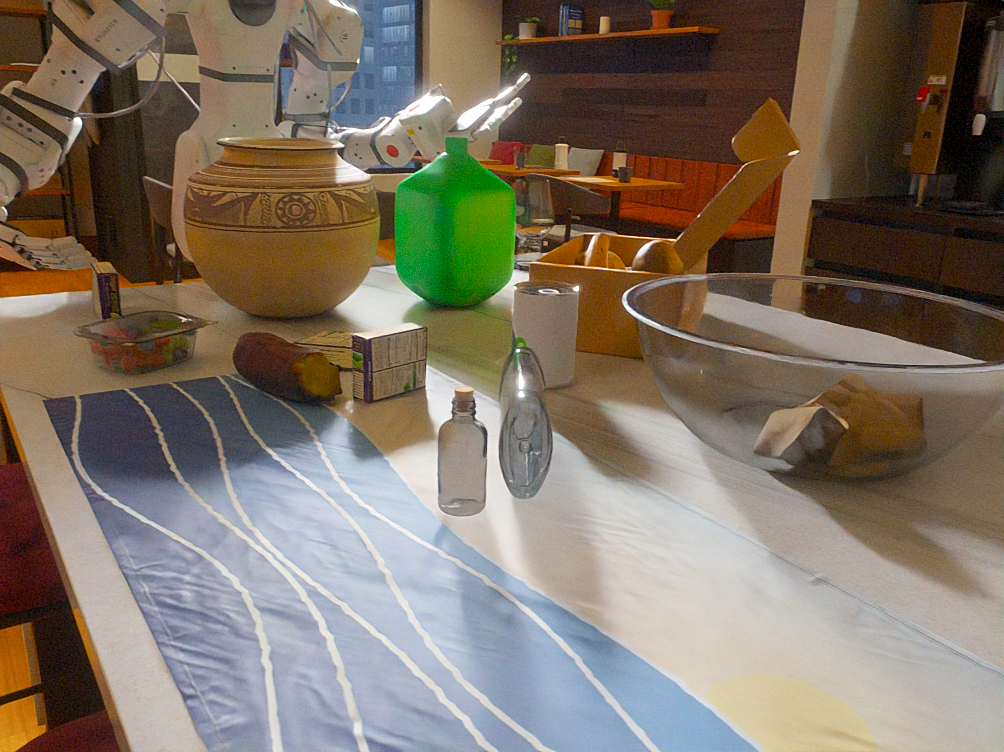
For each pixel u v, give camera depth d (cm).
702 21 579.3
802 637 53.2
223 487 70.8
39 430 81.5
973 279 275.6
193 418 85.7
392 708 45.7
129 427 82.8
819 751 43.7
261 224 112.2
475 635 52.3
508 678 48.5
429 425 86.0
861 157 329.0
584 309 112.1
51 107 150.2
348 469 75.1
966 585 60.0
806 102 314.1
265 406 89.7
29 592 98.4
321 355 89.9
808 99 313.2
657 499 71.4
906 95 324.7
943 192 344.5
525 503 69.8
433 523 65.9
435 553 61.6
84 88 154.0
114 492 69.3
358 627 52.7
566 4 670.4
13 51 568.1
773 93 540.7
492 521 66.6
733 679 49.0
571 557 61.7
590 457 79.5
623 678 48.8
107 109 527.6
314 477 73.3
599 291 110.8
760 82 547.5
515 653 50.7
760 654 51.4
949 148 295.8
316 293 119.4
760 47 543.7
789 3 521.9
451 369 104.6
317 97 187.7
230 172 114.8
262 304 119.2
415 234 131.5
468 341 117.1
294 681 47.6
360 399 91.8
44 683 139.6
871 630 54.2
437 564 60.2
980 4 283.4
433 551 61.9
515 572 59.5
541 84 732.6
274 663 49.0
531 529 65.6
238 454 77.4
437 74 745.2
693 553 62.8
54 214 607.4
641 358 111.5
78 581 56.7
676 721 45.5
